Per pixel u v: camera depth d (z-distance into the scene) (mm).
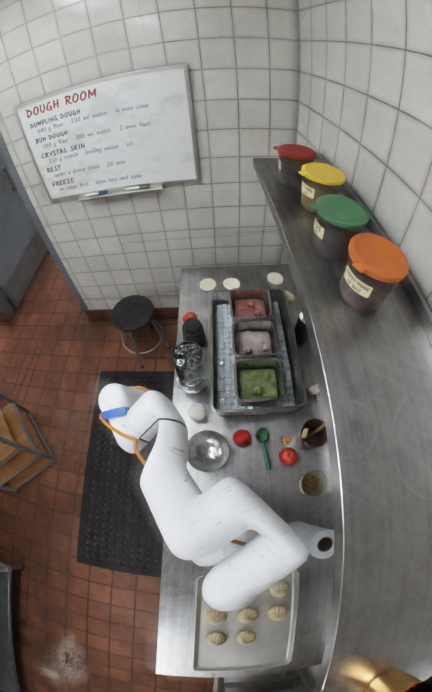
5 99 986
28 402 1966
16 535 1233
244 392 922
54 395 1997
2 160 2268
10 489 1412
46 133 1153
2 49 767
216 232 1654
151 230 1666
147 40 835
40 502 1428
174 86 995
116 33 801
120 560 1161
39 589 955
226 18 739
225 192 1437
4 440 1174
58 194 1447
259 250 1741
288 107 1036
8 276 2514
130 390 568
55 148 1224
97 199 1499
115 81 972
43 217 1595
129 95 1029
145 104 1065
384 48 336
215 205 1507
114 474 1564
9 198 2466
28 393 2021
